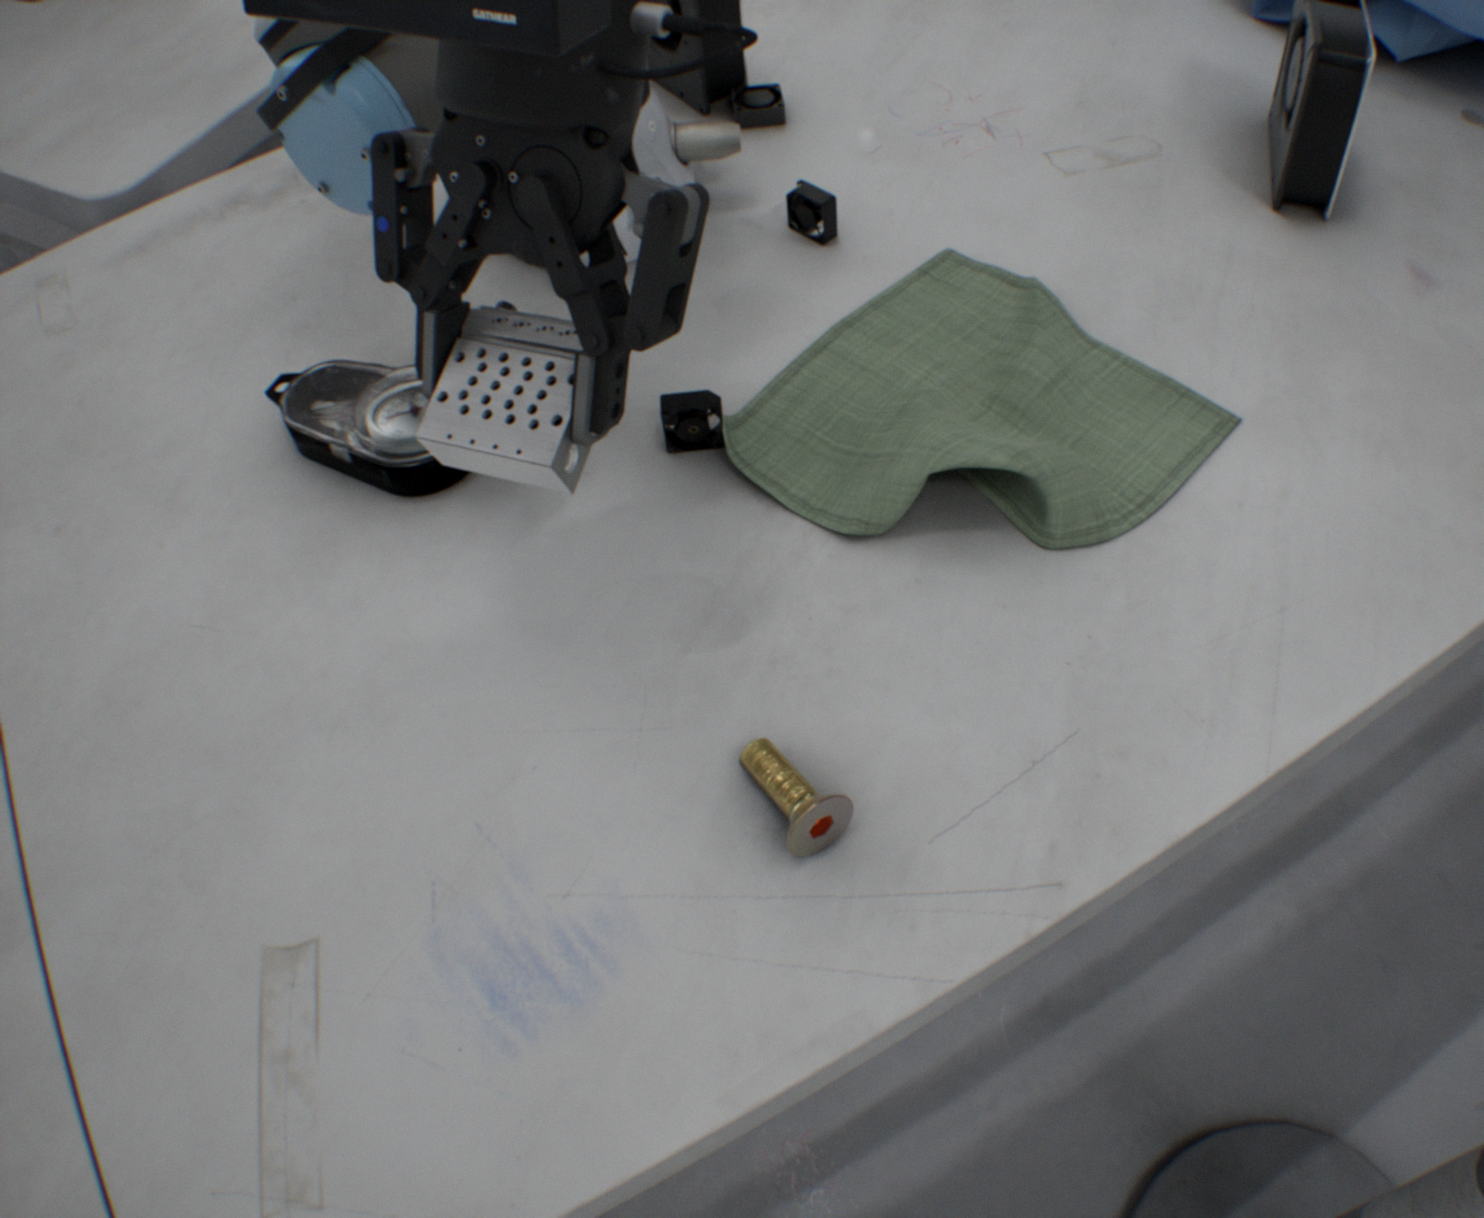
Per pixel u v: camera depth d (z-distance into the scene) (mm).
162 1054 419
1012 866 470
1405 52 840
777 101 801
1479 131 802
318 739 507
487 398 462
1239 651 529
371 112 495
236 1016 430
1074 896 462
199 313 689
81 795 488
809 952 450
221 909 457
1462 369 642
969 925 456
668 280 416
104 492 600
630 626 542
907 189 741
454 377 464
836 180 748
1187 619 540
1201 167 759
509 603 550
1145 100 810
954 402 622
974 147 770
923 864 471
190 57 908
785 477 591
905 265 694
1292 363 643
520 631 541
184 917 455
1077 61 843
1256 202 736
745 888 466
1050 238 710
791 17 888
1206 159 765
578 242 422
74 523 587
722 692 520
